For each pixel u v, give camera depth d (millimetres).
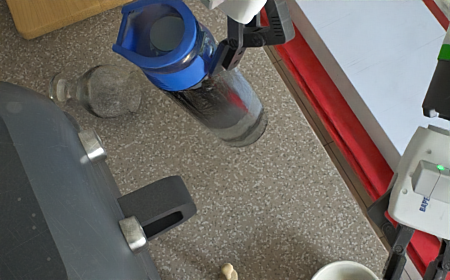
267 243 731
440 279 605
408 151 600
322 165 764
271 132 781
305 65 1568
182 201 612
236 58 505
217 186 757
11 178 448
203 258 727
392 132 1392
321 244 730
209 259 726
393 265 610
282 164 766
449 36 578
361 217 740
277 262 723
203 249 730
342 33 1484
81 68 818
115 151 776
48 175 455
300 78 1574
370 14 1502
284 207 746
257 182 758
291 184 756
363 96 1425
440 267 604
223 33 833
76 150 496
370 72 1446
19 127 466
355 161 1493
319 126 1742
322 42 1487
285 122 786
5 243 431
